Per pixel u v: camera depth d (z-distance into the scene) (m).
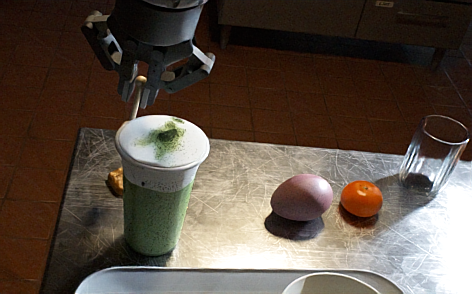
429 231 0.822
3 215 1.941
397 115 2.722
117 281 0.670
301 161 0.900
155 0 0.508
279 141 2.449
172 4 0.518
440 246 0.802
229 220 0.785
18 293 1.722
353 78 2.924
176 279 0.683
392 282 0.715
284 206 0.768
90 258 0.705
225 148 0.899
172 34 0.558
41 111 2.384
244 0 2.739
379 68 3.035
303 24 2.825
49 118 2.355
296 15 2.795
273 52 3.009
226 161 0.876
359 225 0.812
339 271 0.719
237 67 2.848
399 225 0.823
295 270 0.709
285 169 0.881
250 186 0.841
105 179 0.811
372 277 0.721
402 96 2.857
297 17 2.802
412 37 2.890
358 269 0.723
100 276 0.666
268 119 2.558
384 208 0.845
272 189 0.843
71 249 0.711
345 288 0.673
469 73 3.130
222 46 2.949
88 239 0.727
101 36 0.612
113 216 0.761
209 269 0.692
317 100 2.727
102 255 0.711
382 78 2.961
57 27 2.902
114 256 0.712
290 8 2.772
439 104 2.846
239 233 0.769
